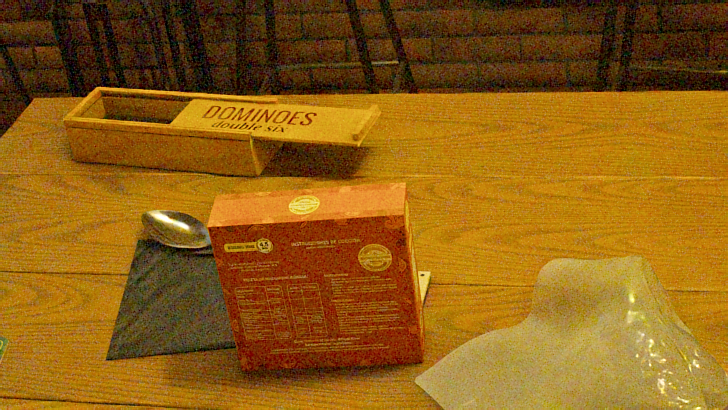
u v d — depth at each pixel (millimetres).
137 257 1063
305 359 911
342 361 909
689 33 3127
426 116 1199
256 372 920
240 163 1144
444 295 966
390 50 3336
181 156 1164
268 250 858
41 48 3578
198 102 1192
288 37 3382
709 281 937
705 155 1079
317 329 894
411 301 873
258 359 914
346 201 853
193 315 985
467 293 964
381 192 856
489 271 984
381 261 856
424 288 963
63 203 1155
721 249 968
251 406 890
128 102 1230
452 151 1140
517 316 933
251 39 3417
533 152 1120
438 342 920
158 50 3077
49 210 1148
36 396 931
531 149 1125
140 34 3480
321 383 900
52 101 1331
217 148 1144
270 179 1141
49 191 1176
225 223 851
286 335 899
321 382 901
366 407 873
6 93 3695
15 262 1083
